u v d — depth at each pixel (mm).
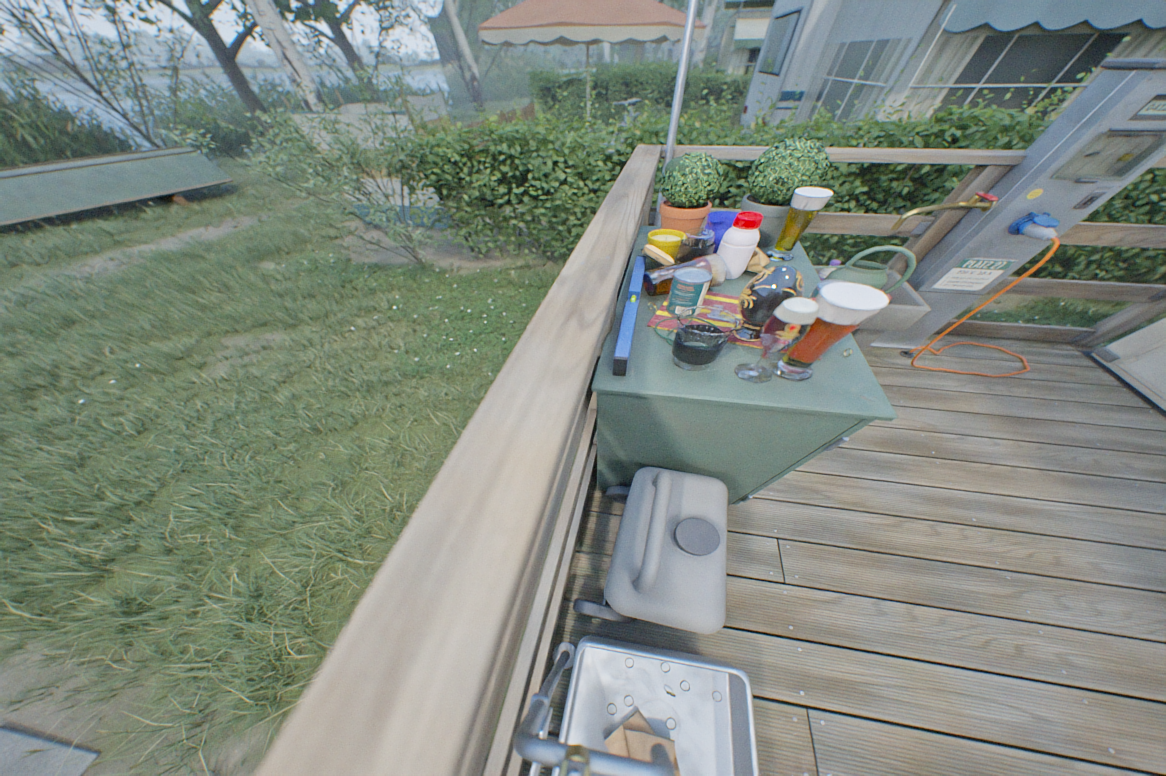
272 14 3675
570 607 897
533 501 252
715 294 739
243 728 1031
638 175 928
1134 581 926
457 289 2995
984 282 1317
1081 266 2568
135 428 1938
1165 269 2553
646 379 554
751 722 593
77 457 1799
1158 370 1381
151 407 2071
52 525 1477
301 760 160
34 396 2153
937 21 2341
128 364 2275
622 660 724
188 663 1153
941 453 1227
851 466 1193
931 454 1224
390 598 208
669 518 624
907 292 1338
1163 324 1400
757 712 750
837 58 3534
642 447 758
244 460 1780
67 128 5881
